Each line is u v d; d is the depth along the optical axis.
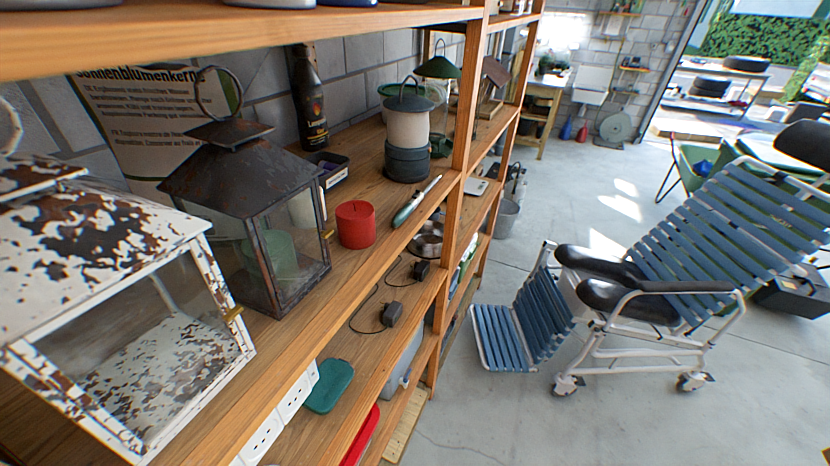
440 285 1.031
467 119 0.781
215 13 0.228
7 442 0.322
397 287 1.001
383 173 0.827
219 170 0.354
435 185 0.792
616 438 1.529
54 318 0.217
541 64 3.899
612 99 4.590
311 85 0.812
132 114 0.448
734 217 1.437
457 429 1.522
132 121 0.454
